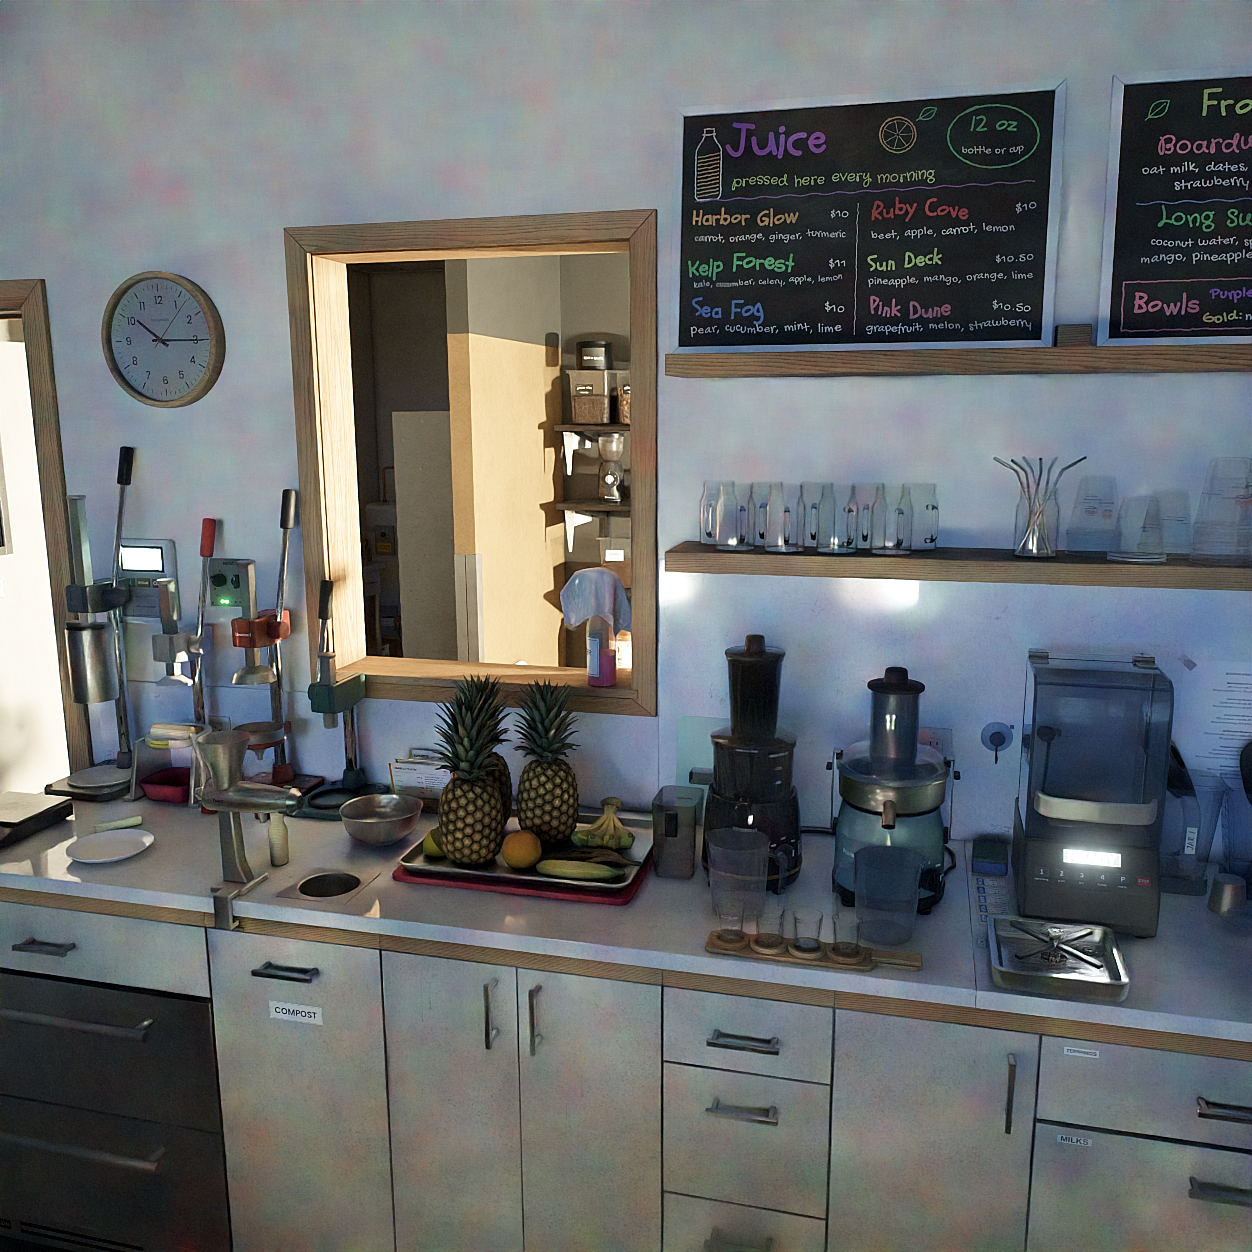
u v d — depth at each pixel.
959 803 2.290
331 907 2.001
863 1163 1.829
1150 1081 1.683
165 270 2.538
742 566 2.122
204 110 2.442
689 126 2.175
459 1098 2.009
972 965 1.783
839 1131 1.830
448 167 2.327
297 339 2.468
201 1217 2.219
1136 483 2.104
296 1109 2.108
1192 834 1.955
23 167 2.582
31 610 3.882
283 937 2.043
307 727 2.653
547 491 4.648
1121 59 1.981
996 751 2.237
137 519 2.680
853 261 2.122
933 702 2.265
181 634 2.530
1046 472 2.141
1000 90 2.024
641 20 2.175
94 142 2.524
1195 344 1.859
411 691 2.559
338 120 2.369
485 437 3.970
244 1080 2.126
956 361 1.957
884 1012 1.771
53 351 2.653
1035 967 1.763
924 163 2.073
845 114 2.100
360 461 7.682
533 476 4.474
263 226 2.457
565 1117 1.959
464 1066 1.993
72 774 2.665
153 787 2.536
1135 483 2.104
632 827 2.325
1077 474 2.127
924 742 2.280
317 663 2.513
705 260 2.193
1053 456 2.132
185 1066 2.157
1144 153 1.978
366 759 2.628
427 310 7.630
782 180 2.141
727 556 2.126
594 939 1.876
